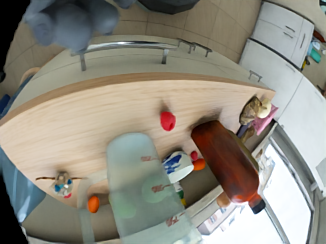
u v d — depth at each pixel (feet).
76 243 0.382
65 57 0.520
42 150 0.211
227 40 3.379
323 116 1.385
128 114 0.419
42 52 0.712
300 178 2.248
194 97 0.563
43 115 0.173
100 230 0.705
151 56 0.731
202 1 2.061
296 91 2.333
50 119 0.204
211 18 2.545
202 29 2.718
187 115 0.633
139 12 1.714
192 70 0.701
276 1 1.689
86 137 0.356
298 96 2.292
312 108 1.810
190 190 1.399
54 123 0.223
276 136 3.884
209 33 2.906
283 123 3.019
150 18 1.934
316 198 1.567
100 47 0.380
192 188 1.425
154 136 0.600
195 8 2.165
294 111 2.534
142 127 0.508
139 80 0.361
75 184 0.467
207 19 2.530
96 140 0.398
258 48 3.299
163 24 2.186
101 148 0.441
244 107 1.080
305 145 2.159
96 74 0.394
